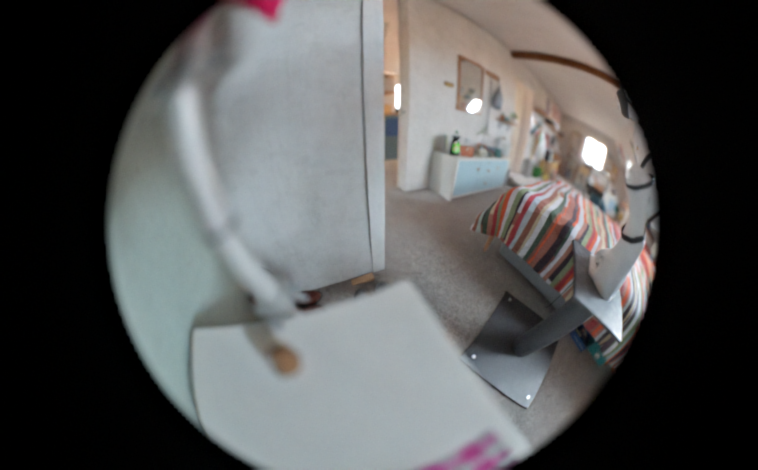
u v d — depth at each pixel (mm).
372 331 221
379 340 209
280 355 135
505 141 1990
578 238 429
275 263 669
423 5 605
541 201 655
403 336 214
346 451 60
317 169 539
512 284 834
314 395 131
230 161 377
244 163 407
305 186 553
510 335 567
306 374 156
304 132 450
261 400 100
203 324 208
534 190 795
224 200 128
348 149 545
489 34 895
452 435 74
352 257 853
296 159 487
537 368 357
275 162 459
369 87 433
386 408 124
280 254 657
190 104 51
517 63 1257
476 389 128
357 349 197
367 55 359
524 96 1935
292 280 769
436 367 169
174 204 202
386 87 2256
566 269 465
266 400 103
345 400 132
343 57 346
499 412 82
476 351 548
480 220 965
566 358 302
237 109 301
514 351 485
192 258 255
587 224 478
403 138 1599
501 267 959
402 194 1833
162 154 130
